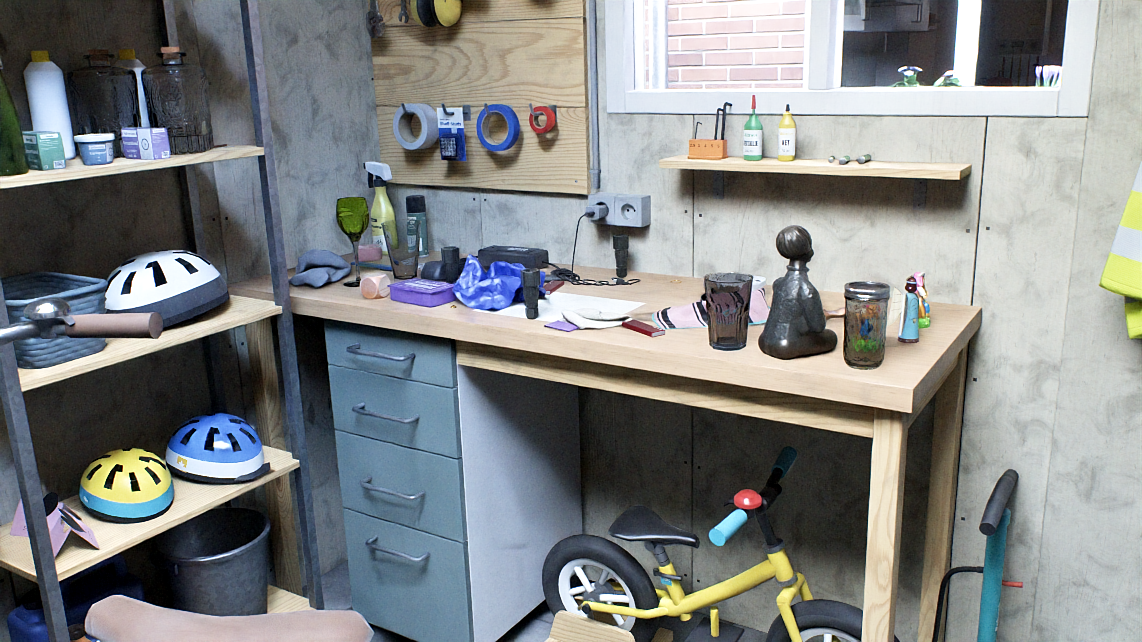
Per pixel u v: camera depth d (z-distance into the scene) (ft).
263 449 7.464
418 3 7.743
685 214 7.333
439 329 6.504
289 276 7.868
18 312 5.493
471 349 6.584
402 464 7.169
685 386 5.759
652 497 8.132
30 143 5.537
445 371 6.712
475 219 8.415
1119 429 6.094
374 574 7.646
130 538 6.126
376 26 8.148
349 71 8.485
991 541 6.145
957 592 6.917
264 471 6.952
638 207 7.361
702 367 5.505
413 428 7.016
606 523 8.461
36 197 6.311
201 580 6.899
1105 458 6.179
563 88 7.559
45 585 5.666
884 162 6.380
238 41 7.480
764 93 6.762
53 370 5.618
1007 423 6.449
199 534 7.537
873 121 6.435
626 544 8.400
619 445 8.183
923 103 6.224
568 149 7.669
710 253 7.301
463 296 6.707
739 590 6.728
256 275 7.892
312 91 8.159
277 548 8.232
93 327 4.065
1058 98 5.819
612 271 7.690
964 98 6.088
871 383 5.000
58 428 6.624
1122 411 6.060
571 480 8.231
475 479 7.057
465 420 6.871
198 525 7.527
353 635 2.707
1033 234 6.085
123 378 6.993
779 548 6.465
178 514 6.432
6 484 6.368
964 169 5.988
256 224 7.832
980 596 6.834
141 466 6.408
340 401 7.364
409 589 7.467
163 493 6.411
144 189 6.956
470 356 6.604
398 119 8.213
